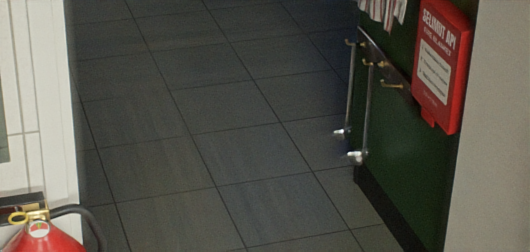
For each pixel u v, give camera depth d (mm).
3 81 1291
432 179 2511
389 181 2775
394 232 2801
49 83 1307
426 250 2613
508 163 2042
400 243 2771
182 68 3637
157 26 3929
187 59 3697
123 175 3045
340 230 2831
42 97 1314
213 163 3110
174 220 2857
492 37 2036
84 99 3433
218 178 3041
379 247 2769
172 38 3842
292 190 2994
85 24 3933
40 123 1331
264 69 3642
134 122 3310
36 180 1377
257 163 3115
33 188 1382
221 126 3299
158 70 3621
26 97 1311
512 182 2037
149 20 3974
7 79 1291
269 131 3278
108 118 3329
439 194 2485
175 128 3283
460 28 2171
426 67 2341
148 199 2941
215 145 3199
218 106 3409
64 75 1364
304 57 3728
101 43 3795
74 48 3756
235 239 2787
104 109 3378
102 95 3459
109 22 3952
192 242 2772
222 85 3535
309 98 3468
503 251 2111
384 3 2509
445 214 2468
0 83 1287
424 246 2621
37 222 1289
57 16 1319
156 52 3741
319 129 3294
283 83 3555
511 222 2063
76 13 4017
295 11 4071
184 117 3343
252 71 3627
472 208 2219
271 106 3416
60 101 1381
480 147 2146
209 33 3885
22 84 1301
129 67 3636
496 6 2004
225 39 3843
